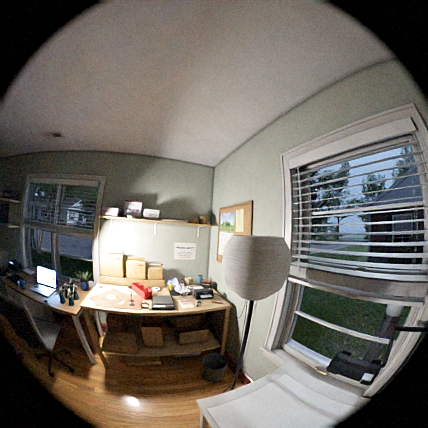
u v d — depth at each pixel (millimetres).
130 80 586
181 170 1897
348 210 587
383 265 307
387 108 203
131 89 667
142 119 1022
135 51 374
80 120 812
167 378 827
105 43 233
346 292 433
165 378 820
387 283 256
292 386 329
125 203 1496
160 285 1525
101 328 1195
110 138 1231
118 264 1374
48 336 373
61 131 838
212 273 1826
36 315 522
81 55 220
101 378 495
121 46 304
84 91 523
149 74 574
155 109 920
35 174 972
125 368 790
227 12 190
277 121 959
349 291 431
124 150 1538
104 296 1001
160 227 1753
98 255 1400
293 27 197
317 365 431
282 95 709
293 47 326
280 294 813
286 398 254
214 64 542
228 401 305
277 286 485
